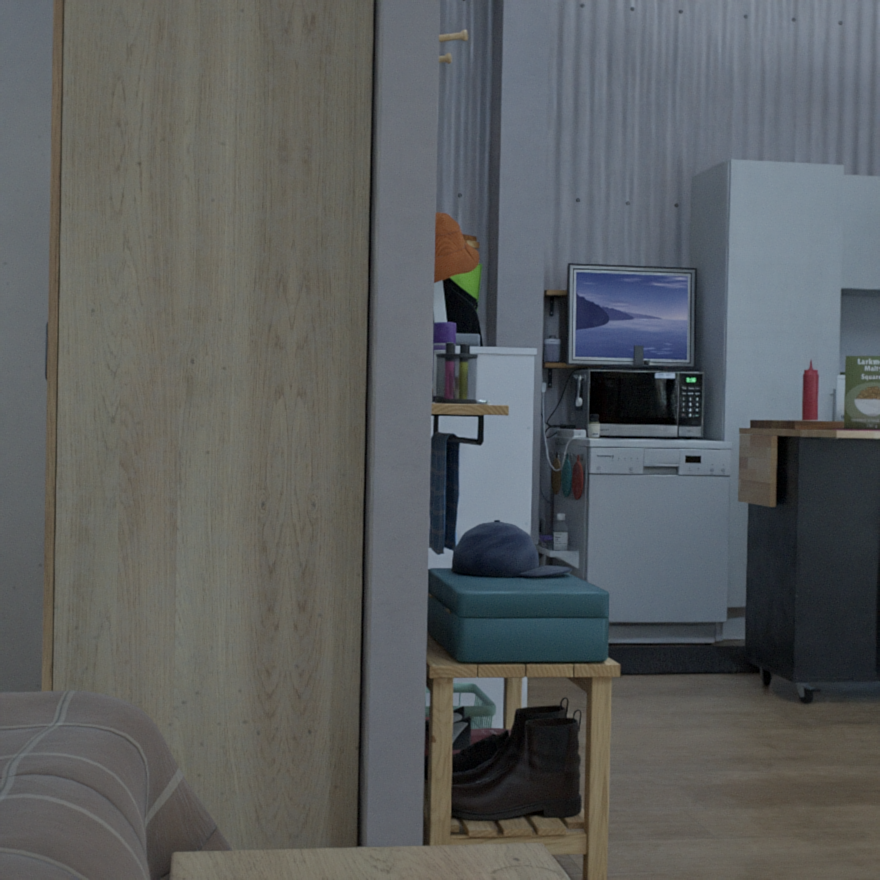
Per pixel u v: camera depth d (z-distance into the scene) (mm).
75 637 2781
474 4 6530
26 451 3731
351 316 2850
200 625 2817
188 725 2817
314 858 1591
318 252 2838
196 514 2812
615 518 5963
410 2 2703
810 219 6250
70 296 2768
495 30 6496
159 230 2791
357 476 2858
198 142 2799
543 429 6609
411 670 2728
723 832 3347
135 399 2790
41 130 3721
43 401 3735
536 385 6386
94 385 2778
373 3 2927
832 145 6796
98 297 2776
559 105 6590
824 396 6275
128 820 1393
